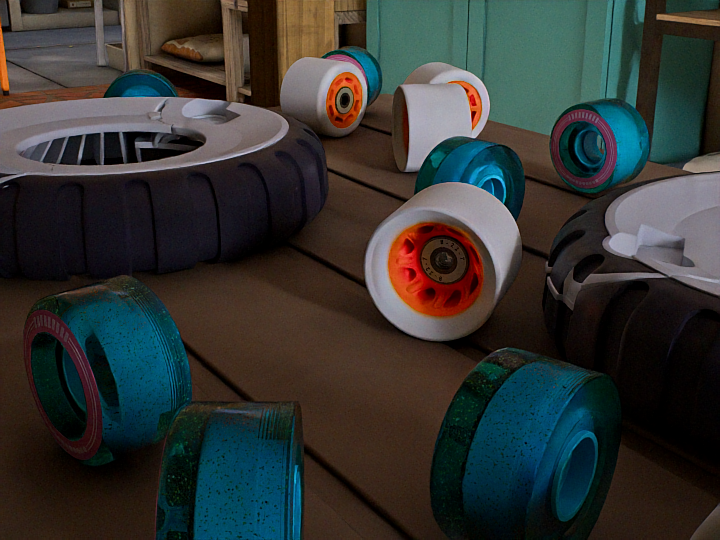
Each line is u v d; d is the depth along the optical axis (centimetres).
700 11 214.5
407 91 65.4
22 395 36.9
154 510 29.9
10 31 617.8
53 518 29.5
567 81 230.8
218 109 66.3
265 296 46.3
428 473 31.8
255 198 50.2
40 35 598.4
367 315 44.2
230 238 49.2
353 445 33.5
